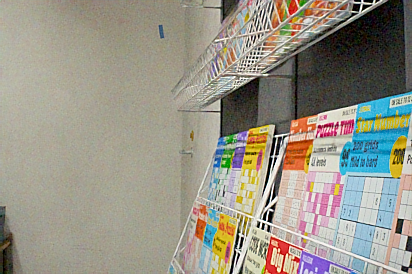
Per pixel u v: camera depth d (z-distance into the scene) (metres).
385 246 0.765
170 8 3.959
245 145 1.740
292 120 1.342
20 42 3.827
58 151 3.839
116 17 3.912
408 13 0.810
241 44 1.647
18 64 3.822
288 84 1.394
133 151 3.900
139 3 3.934
